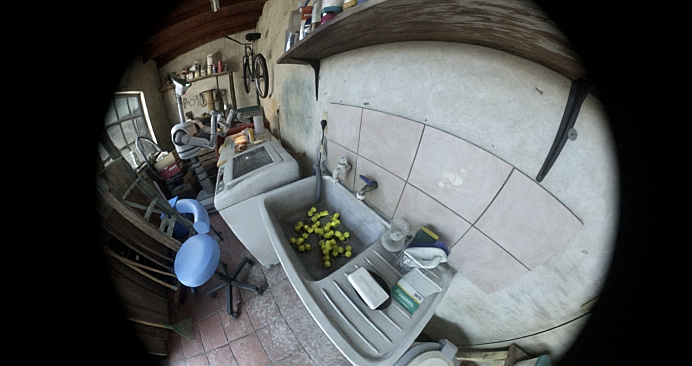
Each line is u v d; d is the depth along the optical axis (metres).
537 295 0.166
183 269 0.408
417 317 0.312
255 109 2.123
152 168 0.765
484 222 0.302
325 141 0.802
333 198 0.863
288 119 1.178
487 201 0.282
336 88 0.558
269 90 1.463
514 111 0.166
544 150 0.139
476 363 0.372
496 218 0.271
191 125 0.858
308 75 0.678
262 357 0.492
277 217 0.699
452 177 0.343
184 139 0.765
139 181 0.387
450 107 0.281
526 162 0.183
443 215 0.404
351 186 0.746
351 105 0.538
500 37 0.083
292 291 0.989
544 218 0.161
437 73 0.259
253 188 0.664
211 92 1.489
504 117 0.191
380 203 0.621
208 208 1.337
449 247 0.417
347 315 0.317
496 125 0.213
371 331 0.283
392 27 0.197
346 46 0.362
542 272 0.164
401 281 0.404
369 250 0.503
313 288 0.370
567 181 0.104
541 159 0.150
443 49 0.211
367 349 0.241
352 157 0.650
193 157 1.038
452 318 0.494
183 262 0.435
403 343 0.246
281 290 0.974
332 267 0.593
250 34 0.830
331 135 0.712
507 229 0.249
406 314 0.319
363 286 0.339
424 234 0.406
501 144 0.220
